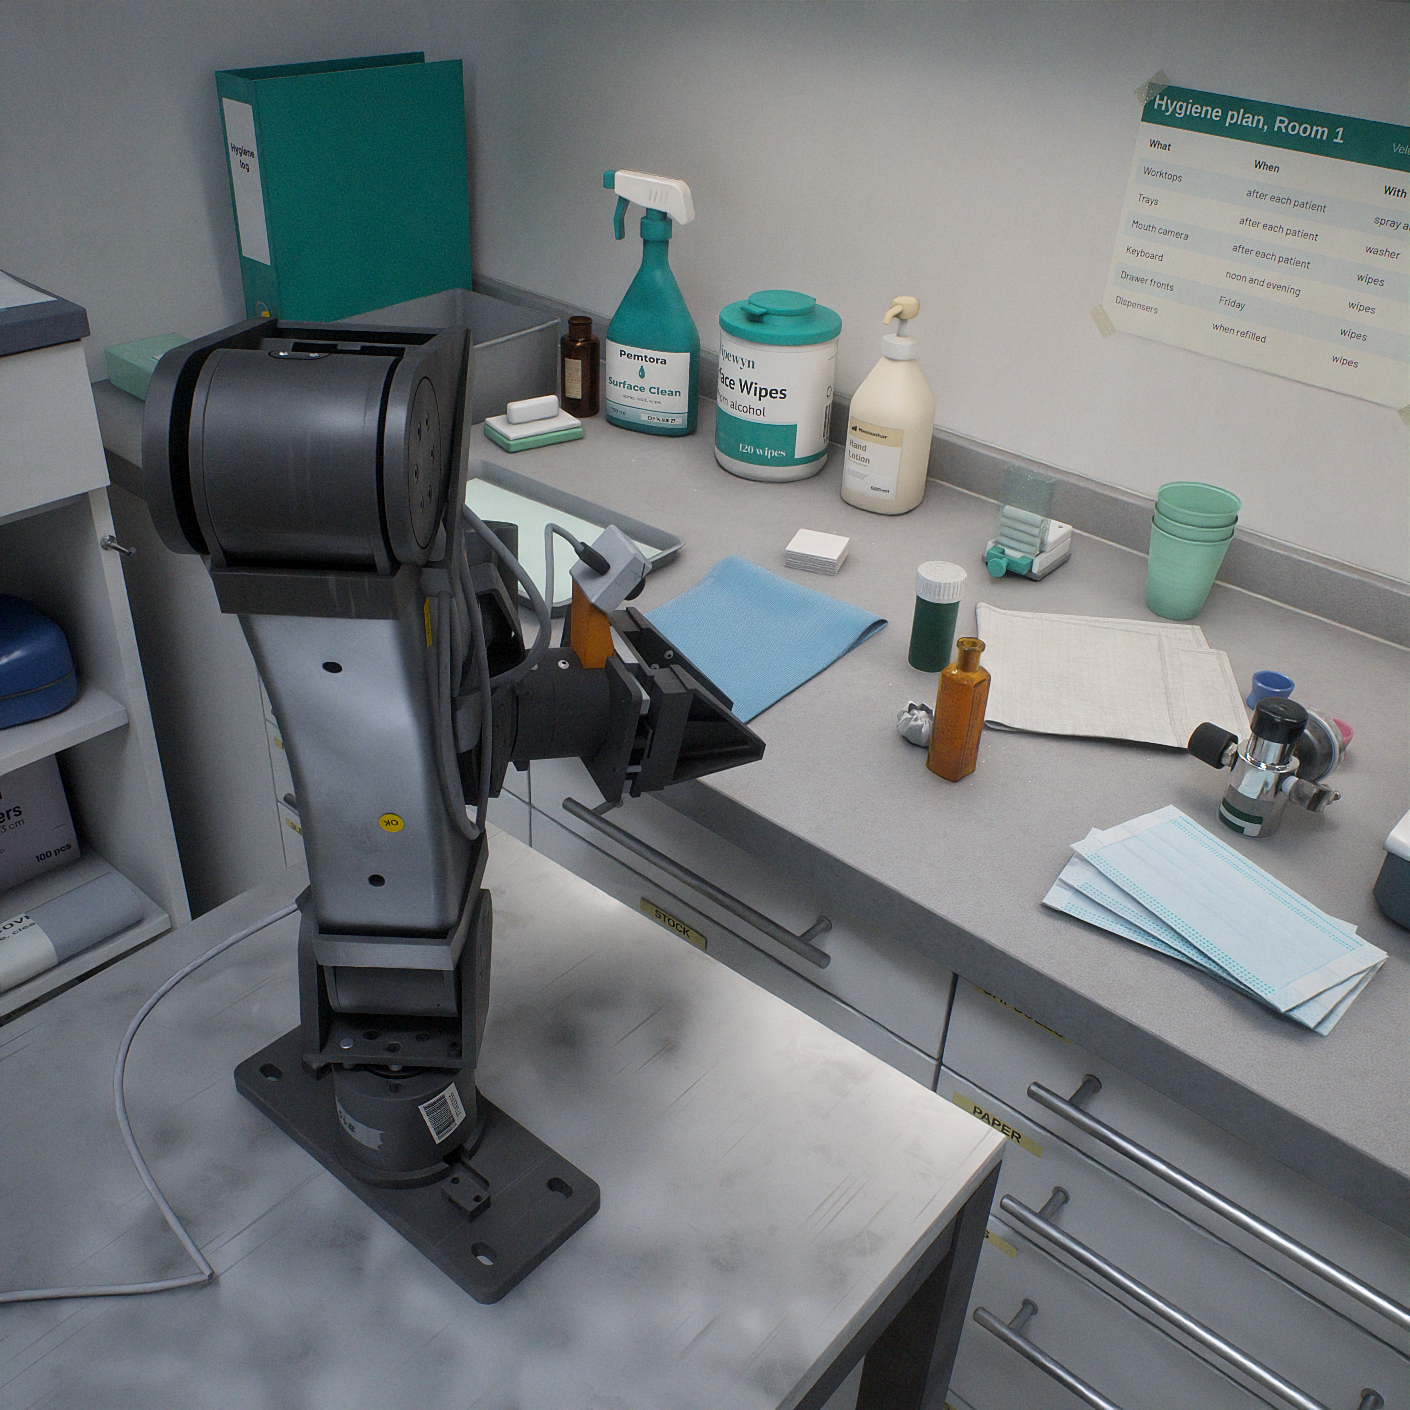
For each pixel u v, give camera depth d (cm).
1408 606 119.9
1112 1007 83.0
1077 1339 99.8
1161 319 126.8
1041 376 137.3
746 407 142.0
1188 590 121.9
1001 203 133.2
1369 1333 82.5
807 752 104.2
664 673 77.5
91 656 146.3
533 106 169.5
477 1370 58.3
